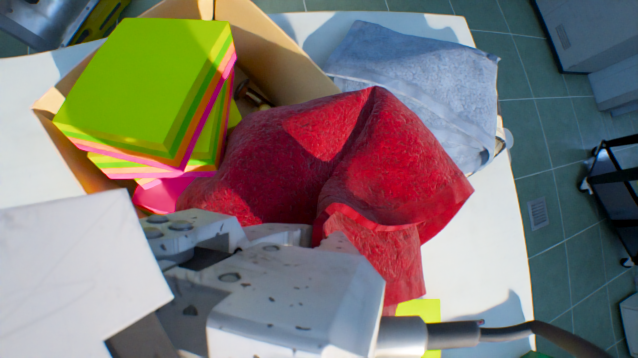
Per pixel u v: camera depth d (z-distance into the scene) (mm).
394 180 181
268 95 304
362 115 191
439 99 283
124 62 158
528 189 1506
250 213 169
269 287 59
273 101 306
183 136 154
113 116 142
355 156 186
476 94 285
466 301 333
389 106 182
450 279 331
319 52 332
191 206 179
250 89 288
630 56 1527
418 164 179
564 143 1638
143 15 189
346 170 183
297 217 170
